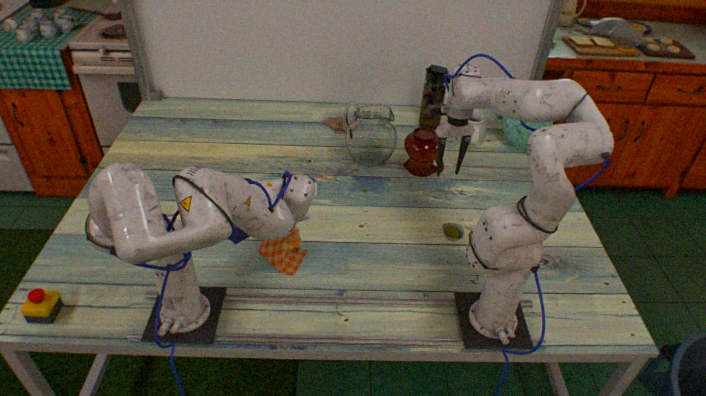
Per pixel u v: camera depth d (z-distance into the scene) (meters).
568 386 2.045
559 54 2.479
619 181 2.969
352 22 2.027
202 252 1.500
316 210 1.675
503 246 1.027
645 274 2.563
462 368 2.091
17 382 1.926
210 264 1.464
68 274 1.405
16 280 2.322
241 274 1.441
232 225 0.886
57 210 2.724
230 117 2.115
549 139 0.913
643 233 2.813
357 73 2.168
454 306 1.380
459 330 1.325
